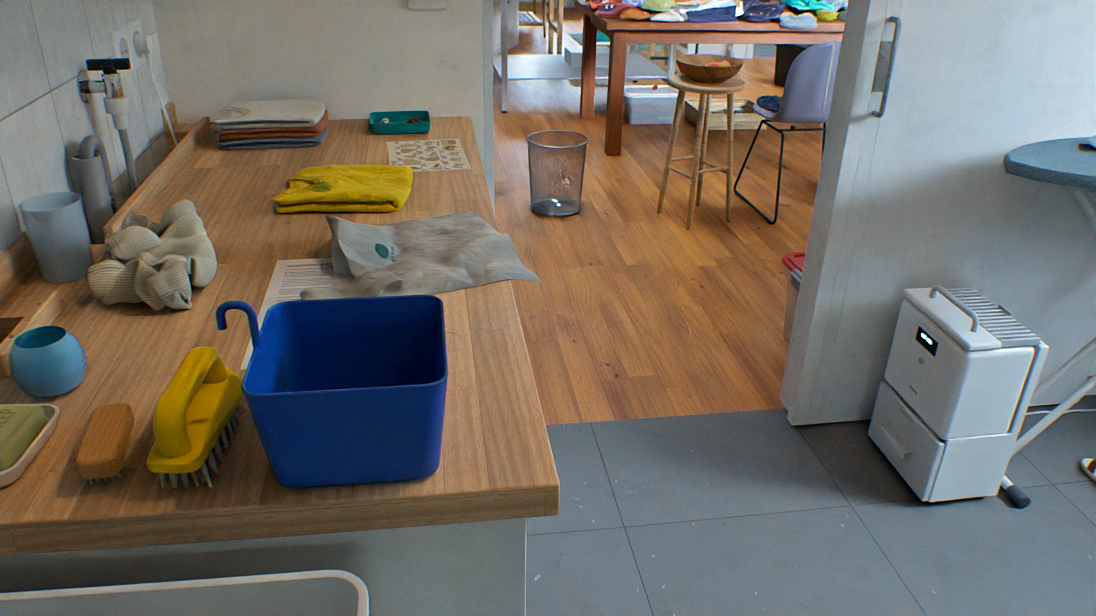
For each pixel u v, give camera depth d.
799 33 4.612
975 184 2.097
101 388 0.855
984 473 2.054
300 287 1.076
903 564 1.906
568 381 2.598
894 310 2.245
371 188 1.355
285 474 0.706
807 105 3.715
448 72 1.837
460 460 0.761
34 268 1.110
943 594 1.823
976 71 1.952
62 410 0.817
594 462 2.235
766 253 3.541
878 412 2.262
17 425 0.737
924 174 2.062
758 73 7.058
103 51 1.413
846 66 2.015
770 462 2.247
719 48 7.756
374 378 0.843
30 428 0.746
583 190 4.225
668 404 2.493
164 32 1.711
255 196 1.387
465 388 0.870
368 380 0.843
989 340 1.872
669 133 5.243
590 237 3.663
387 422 0.688
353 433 0.690
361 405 0.674
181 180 1.457
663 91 5.400
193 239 1.062
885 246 2.145
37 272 1.106
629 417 2.428
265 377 0.734
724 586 1.841
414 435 0.700
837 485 2.163
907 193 2.081
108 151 1.422
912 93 1.955
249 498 0.707
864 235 2.120
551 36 7.491
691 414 2.447
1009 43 1.930
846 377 2.329
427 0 1.747
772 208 4.045
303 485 0.715
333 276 1.108
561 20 6.937
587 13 4.857
